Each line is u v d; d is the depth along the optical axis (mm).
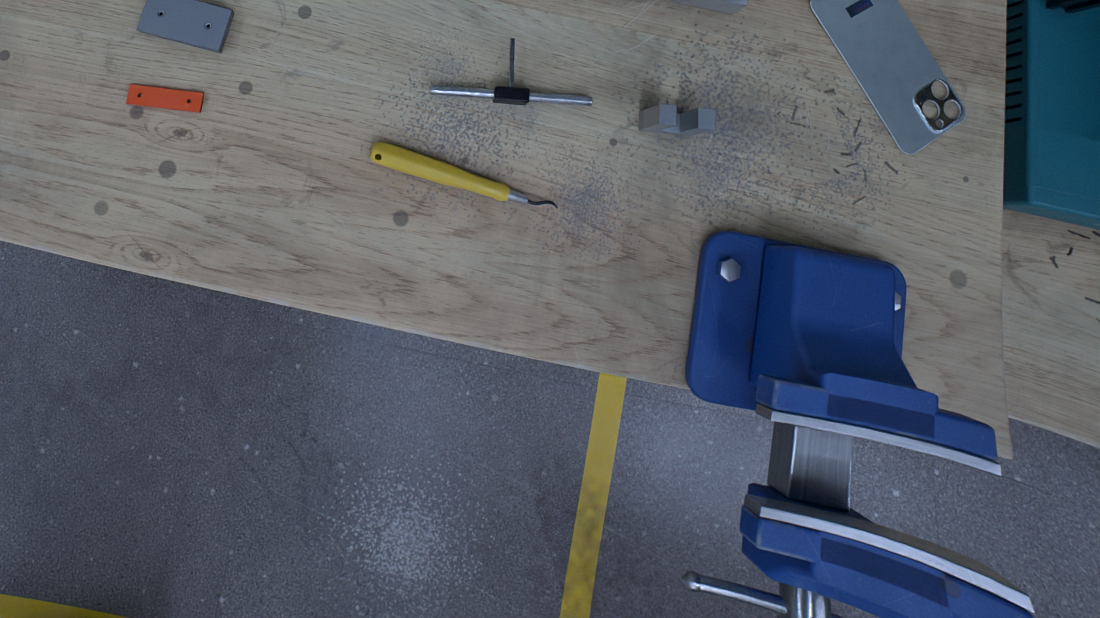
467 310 642
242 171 662
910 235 667
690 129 648
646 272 653
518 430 1446
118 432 1421
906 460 1452
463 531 1401
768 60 700
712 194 670
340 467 1421
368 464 1424
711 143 681
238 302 1483
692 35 703
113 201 653
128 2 693
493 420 1449
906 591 492
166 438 1422
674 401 1466
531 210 662
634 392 1468
